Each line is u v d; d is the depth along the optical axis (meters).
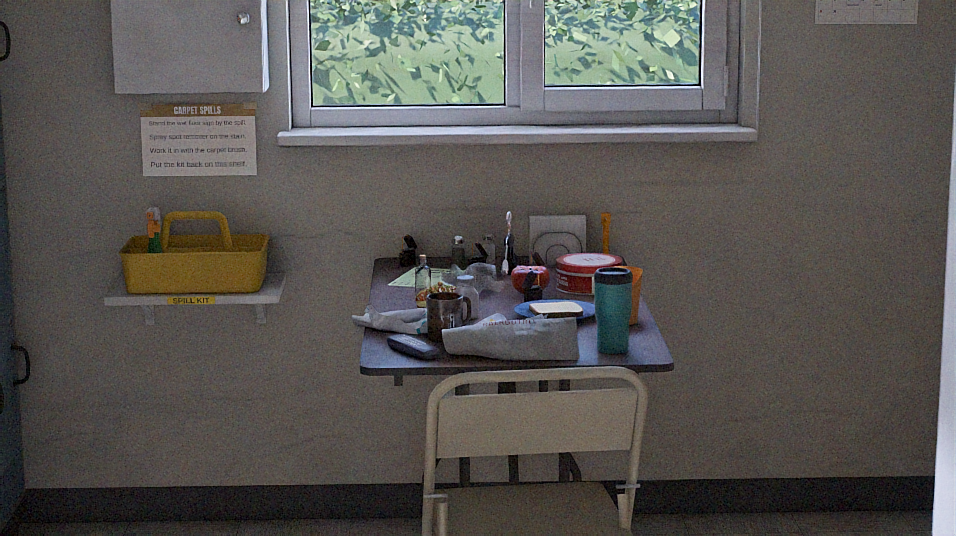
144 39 4.603
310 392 4.970
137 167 4.826
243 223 4.865
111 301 4.623
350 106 4.907
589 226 4.890
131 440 4.986
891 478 5.058
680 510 5.063
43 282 4.886
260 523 5.013
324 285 4.907
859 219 4.904
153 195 4.843
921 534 4.899
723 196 4.882
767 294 4.942
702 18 4.857
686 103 4.876
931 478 5.061
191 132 4.805
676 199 4.880
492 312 4.269
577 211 4.881
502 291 4.480
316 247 4.884
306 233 4.875
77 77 4.772
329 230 4.875
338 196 4.856
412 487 5.030
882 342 4.979
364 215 4.869
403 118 4.888
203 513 5.031
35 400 4.955
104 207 4.847
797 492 5.060
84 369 4.940
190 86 4.631
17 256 4.869
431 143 4.759
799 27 4.790
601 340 3.902
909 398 5.015
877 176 4.880
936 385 5.009
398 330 4.073
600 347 3.908
